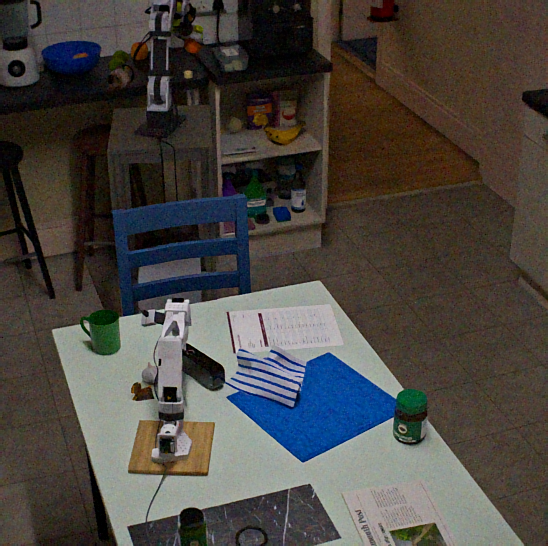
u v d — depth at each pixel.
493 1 5.209
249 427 2.451
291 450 2.370
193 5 4.364
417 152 5.754
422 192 5.302
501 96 5.050
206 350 2.735
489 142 5.246
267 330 2.816
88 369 2.659
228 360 2.695
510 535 2.125
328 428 2.440
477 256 4.711
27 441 3.565
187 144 3.615
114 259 4.701
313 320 2.859
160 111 3.692
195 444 2.376
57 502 3.295
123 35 4.362
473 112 5.628
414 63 6.208
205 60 4.310
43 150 4.496
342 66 7.056
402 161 5.645
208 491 2.255
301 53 4.384
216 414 2.495
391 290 4.452
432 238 4.865
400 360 3.994
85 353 2.723
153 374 2.583
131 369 2.660
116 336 2.704
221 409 2.513
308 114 4.595
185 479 2.289
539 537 3.144
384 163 5.622
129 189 4.067
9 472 3.420
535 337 4.125
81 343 2.764
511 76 4.925
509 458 3.478
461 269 4.608
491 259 4.686
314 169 4.647
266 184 4.716
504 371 3.923
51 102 3.940
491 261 4.670
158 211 3.047
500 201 5.211
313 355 2.713
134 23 4.353
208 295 3.901
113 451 2.373
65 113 4.450
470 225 4.980
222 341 2.772
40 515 3.240
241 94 4.672
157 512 2.196
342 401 2.532
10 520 3.217
